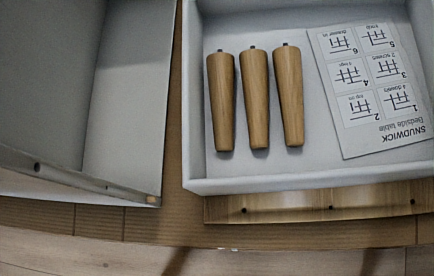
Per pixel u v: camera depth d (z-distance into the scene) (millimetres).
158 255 767
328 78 517
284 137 509
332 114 503
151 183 540
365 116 494
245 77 506
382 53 514
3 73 377
